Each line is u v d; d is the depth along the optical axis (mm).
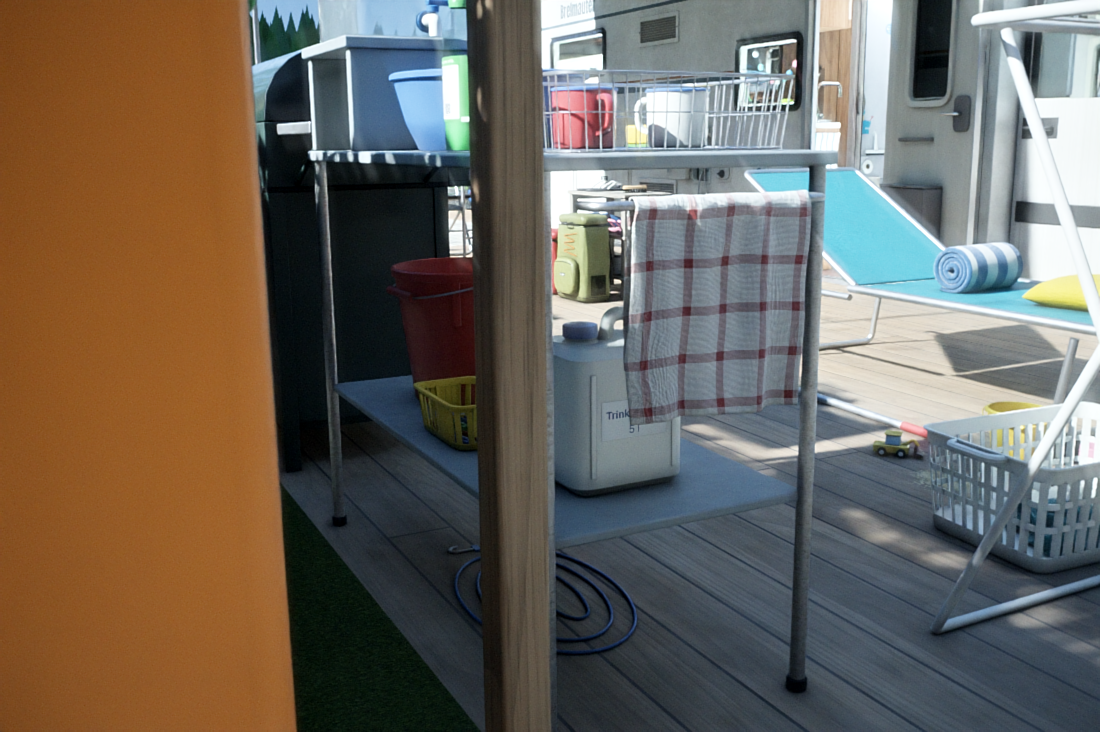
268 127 2486
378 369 2725
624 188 5450
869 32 7847
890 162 5595
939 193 5218
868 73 7913
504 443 802
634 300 1250
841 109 7901
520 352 794
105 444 264
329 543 2191
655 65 7635
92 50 247
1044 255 5061
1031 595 1866
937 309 5056
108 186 254
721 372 1330
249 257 276
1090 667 1644
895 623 1803
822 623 1807
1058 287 2949
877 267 3589
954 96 5088
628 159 1276
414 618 1843
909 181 5459
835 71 7915
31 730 269
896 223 3878
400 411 2001
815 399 1493
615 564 2068
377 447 2875
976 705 1539
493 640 849
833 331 4512
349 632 1793
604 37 8216
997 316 2919
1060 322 2742
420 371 2044
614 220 5522
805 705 1546
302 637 1776
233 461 280
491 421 805
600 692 1590
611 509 1460
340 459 2264
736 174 6915
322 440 2948
